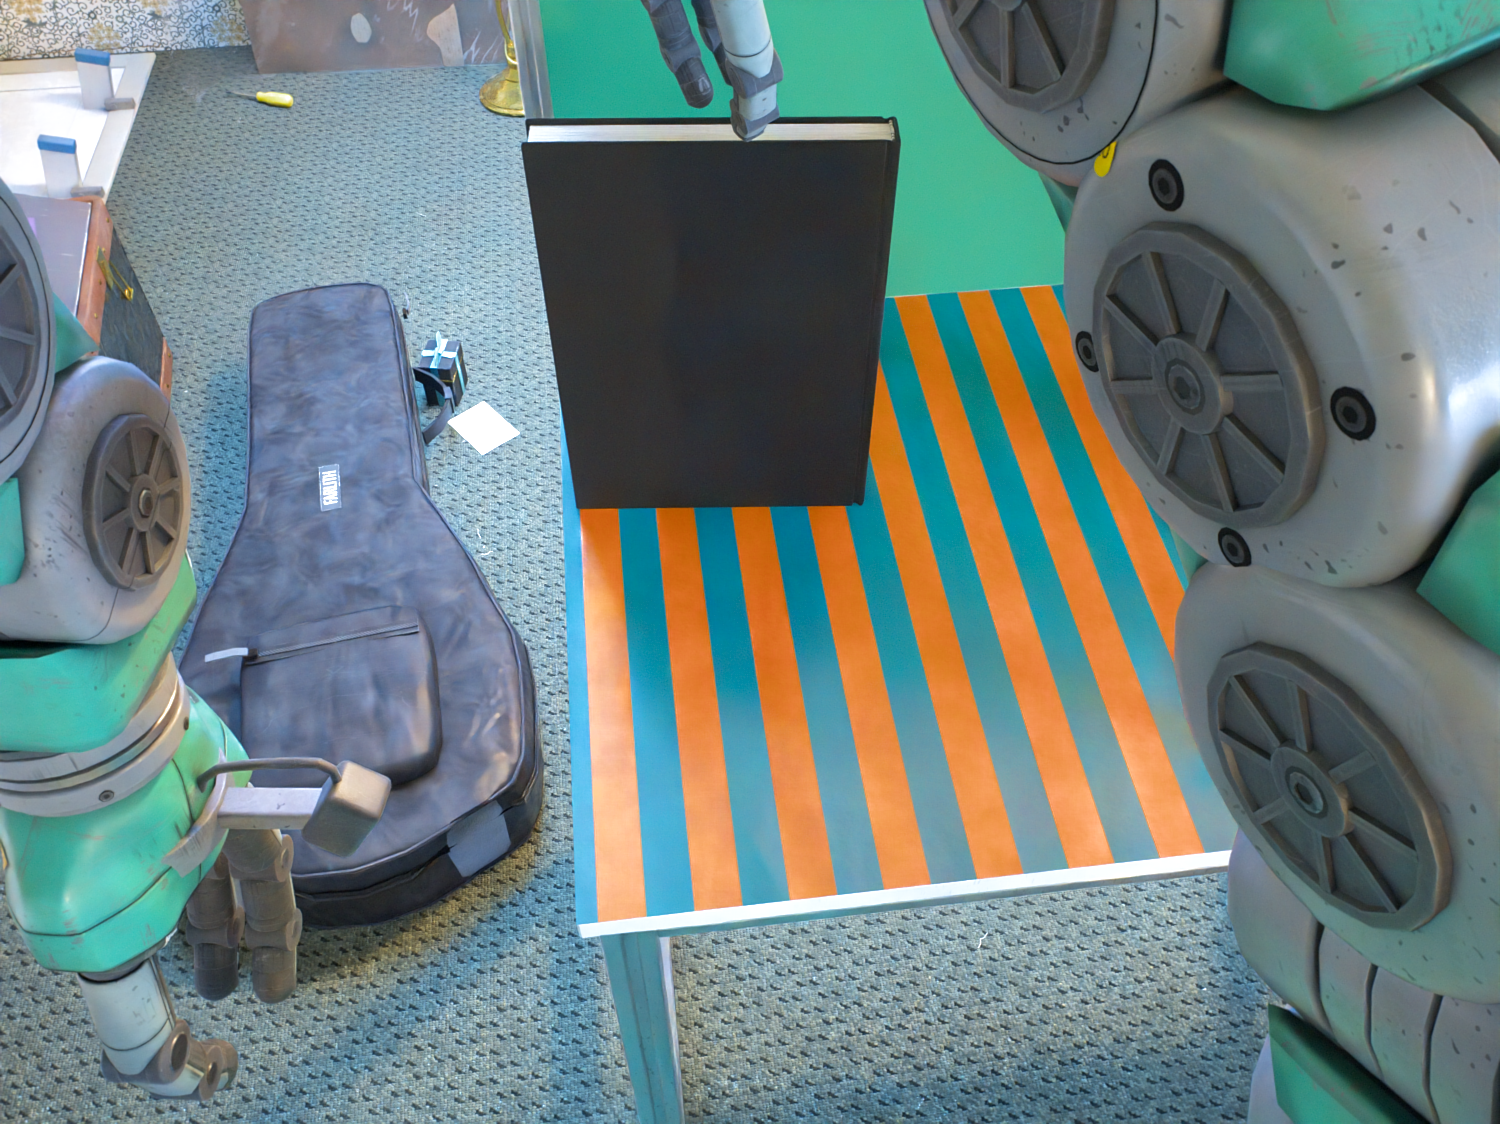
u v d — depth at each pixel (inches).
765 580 35.25
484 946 60.80
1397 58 6.56
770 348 32.40
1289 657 8.30
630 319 31.59
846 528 36.52
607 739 31.88
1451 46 6.61
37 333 10.32
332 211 99.59
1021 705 32.61
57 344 11.23
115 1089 56.42
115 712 12.74
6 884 14.26
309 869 57.04
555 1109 55.97
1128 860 29.80
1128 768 31.42
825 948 60.83
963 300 43.30
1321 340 6.94
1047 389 40.41
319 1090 56.44
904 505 37.12
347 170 103.28
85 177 101.69
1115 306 8.44
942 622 34.33
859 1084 56.74
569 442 34.83
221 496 79.76
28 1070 56.94
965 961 60.45
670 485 36.23
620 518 36.72
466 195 101.09
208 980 18.99
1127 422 8.94
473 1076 56.87
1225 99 7.24
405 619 64.05
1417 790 7.67
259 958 18.94
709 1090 56.54
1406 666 7.43
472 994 59.29
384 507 70.91
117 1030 15.48
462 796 59.42
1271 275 7.08
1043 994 59.43
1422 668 7.36
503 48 113.38
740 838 30.12
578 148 27.90
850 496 36.74
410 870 58.61
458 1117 55.73
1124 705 32.62
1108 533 36.45
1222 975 60.07
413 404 78.95
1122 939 61.20
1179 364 8.01
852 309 31.49
